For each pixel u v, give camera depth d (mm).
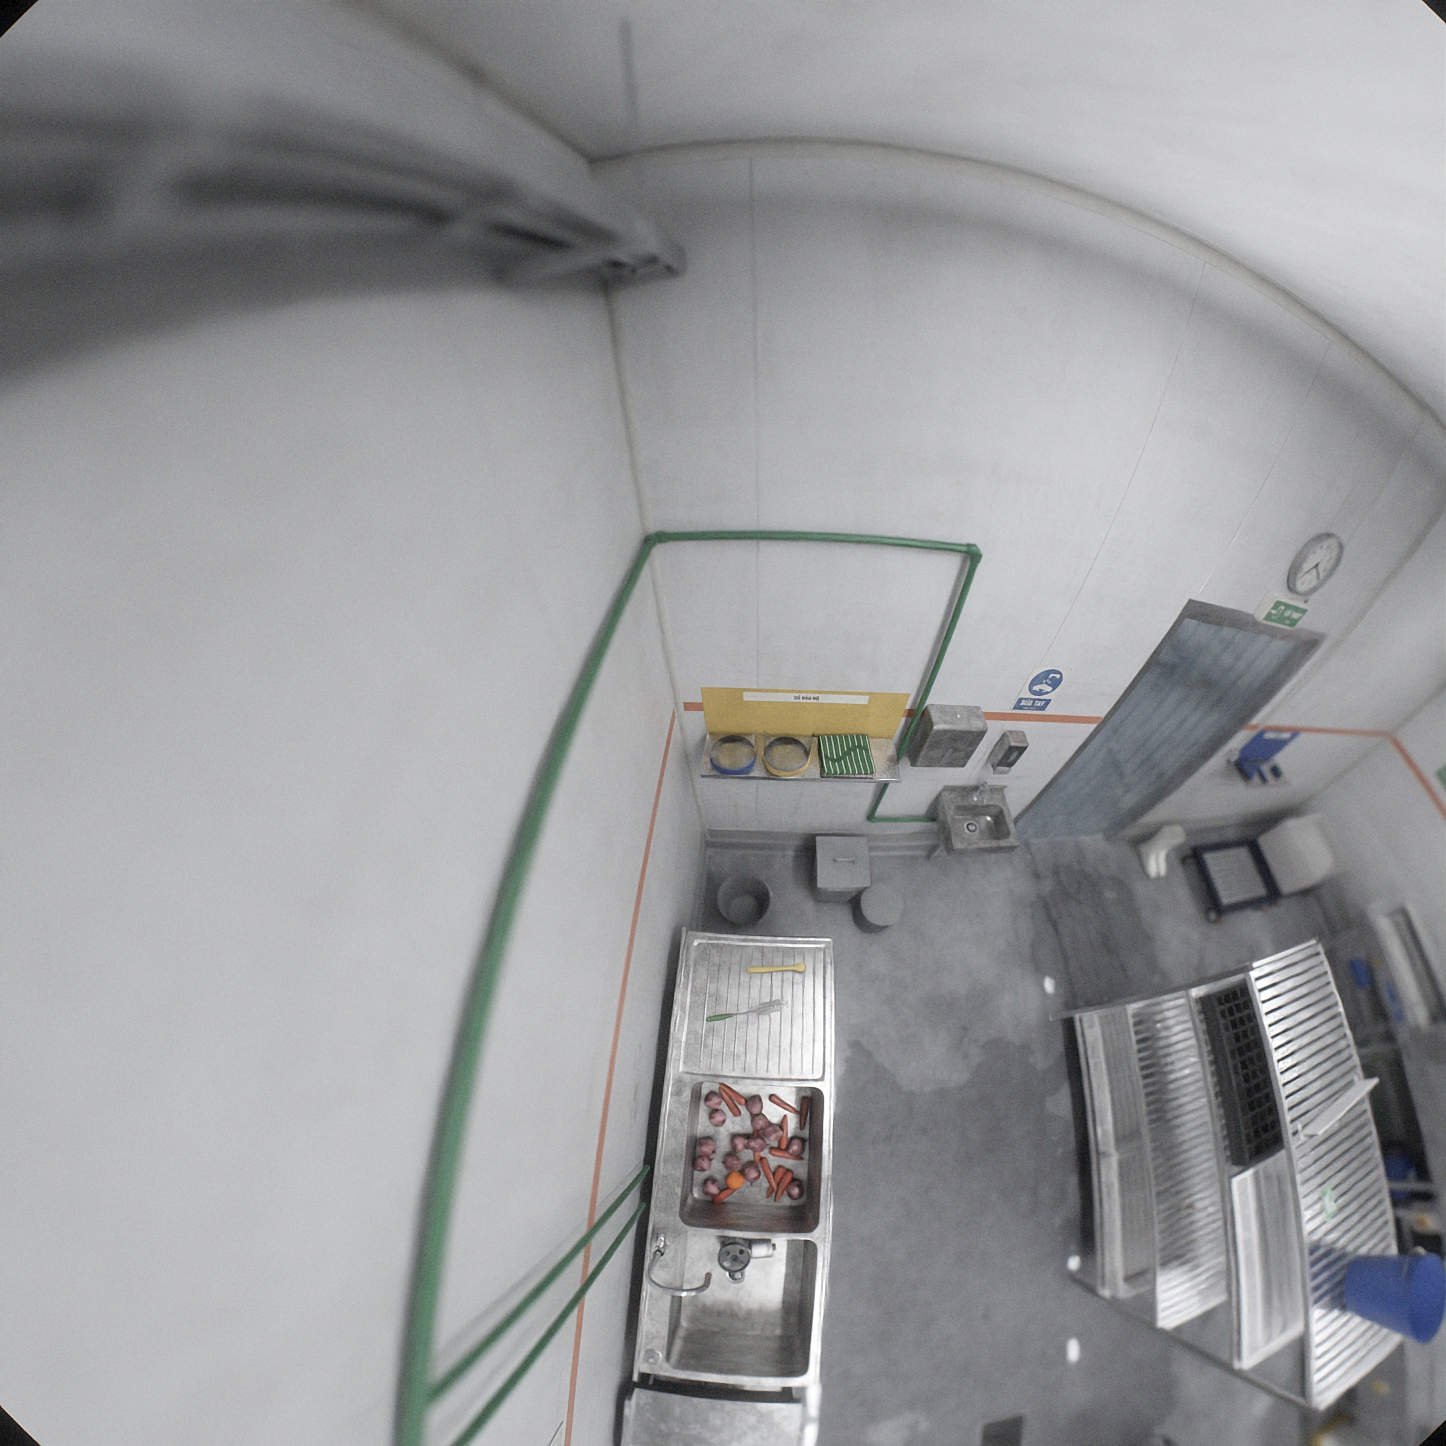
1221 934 2043
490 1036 493
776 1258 1022
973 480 1007
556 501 693
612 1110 944
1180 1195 766
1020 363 741
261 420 180
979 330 705
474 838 516
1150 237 406
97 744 106
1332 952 1591
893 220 551
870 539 1146
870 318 734
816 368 845
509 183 157
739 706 1817
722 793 2389
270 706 235
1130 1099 1378
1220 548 944
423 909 406
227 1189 103
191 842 165
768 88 279
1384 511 556
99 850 102
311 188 92
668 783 1747
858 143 429
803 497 1119
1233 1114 699
